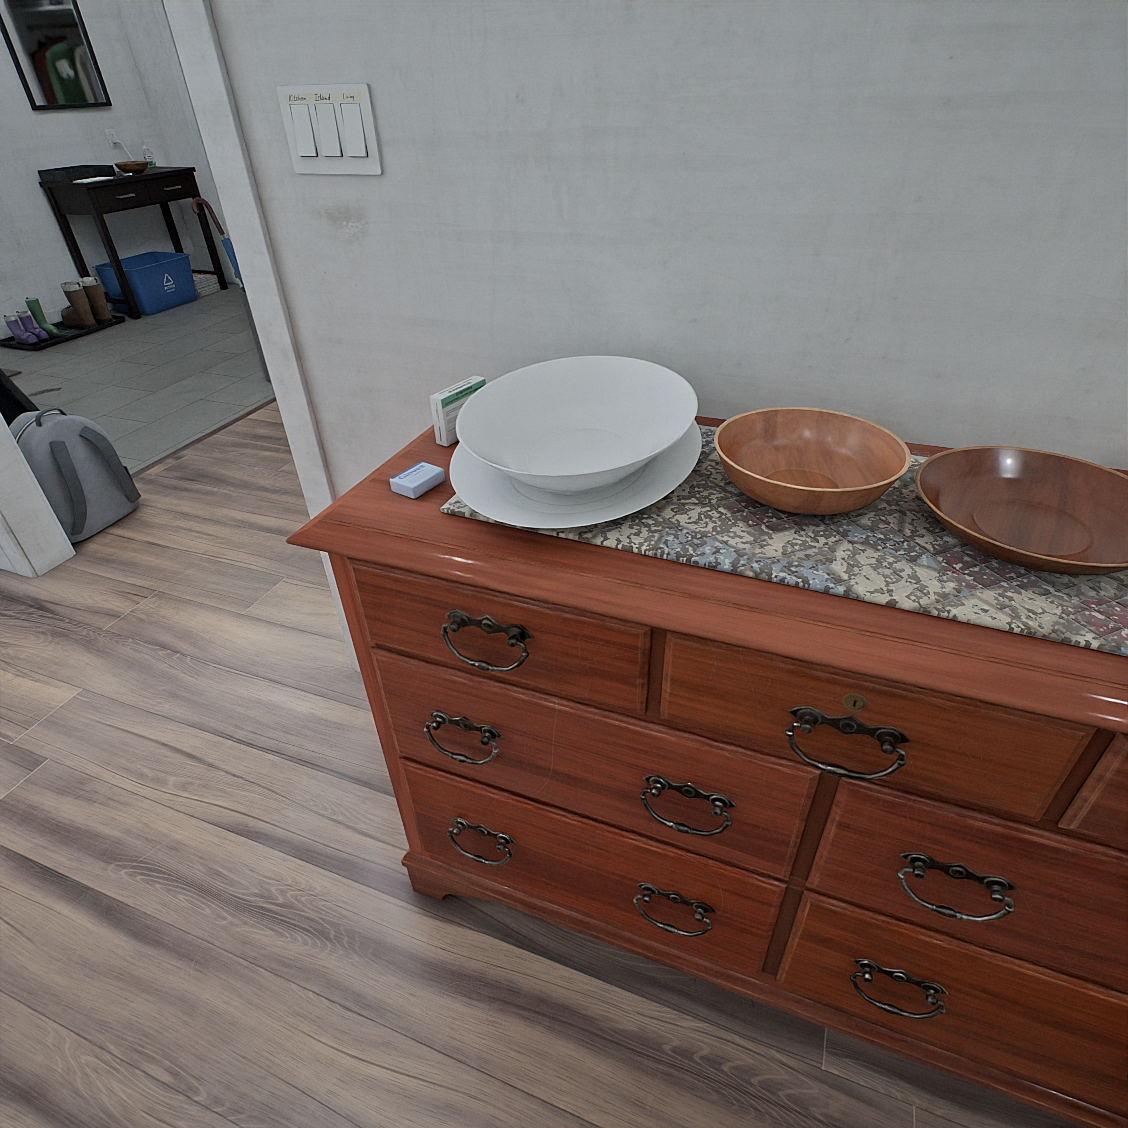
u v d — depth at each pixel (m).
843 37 0.766
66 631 1.958
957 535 0.718
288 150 1.080
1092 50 0.702
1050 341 0.853
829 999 0.988
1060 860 0.691
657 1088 1.044
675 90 0.851
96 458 2.313
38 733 1.651
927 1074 1.050
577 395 0.999
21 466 2.070
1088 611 0.648
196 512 2.485
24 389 3.548
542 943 1.223
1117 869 0.671
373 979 1.181
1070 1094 0.919
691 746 0.797
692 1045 1.089
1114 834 0.650
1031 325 0.851
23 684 1.788
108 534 2.377
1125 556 0.690
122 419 3.196
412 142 1.003
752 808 0.819
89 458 2.290
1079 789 0.648
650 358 1.052
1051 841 0.684
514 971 1.186
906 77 0.766
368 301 1.179
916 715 0.657
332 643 1.888
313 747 1.595
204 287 5.012
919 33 0.742
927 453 0.930
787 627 0.660
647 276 0.987
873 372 0.947
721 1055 1.077
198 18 1.003
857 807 0.754
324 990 1.169
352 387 1.296
